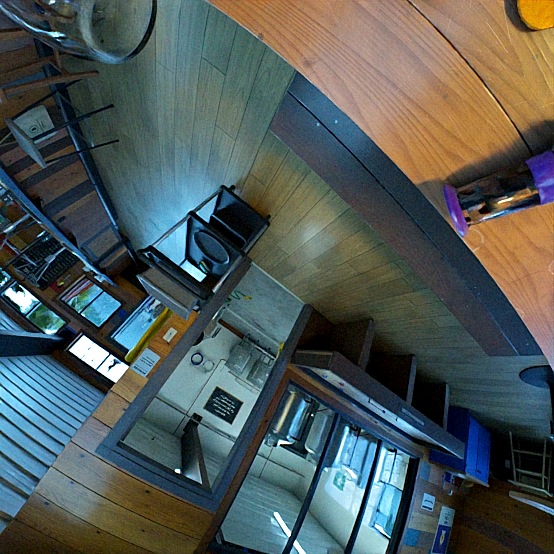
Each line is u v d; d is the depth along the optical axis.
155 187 2.232
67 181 2.353
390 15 0.213
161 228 3.065
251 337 5.973
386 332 2.132
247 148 1.291
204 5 0.777
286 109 0.623
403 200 0.658
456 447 1.909
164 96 1.267
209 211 2.065
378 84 0.279
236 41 0.853
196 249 1.729
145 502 1.267
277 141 1.159
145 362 1.600
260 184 1.471
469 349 1.656
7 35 0.745
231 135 1.272
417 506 2.205
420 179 0.349
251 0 0.262
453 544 2.219
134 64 1.167
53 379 3.340
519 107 0.211
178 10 0.829
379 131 0.326
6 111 1.313
